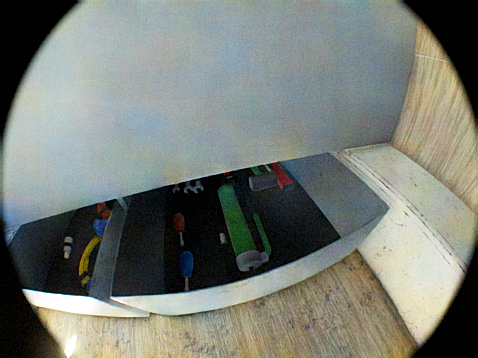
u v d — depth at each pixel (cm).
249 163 33.1
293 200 56.7
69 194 22.8
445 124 21.4
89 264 35.2
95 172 23.0
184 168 29.4
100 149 21.0
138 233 30.9
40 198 19.4
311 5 14.8
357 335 21.2
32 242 24.8
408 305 18.5
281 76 23.2
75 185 22.4
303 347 22.5
